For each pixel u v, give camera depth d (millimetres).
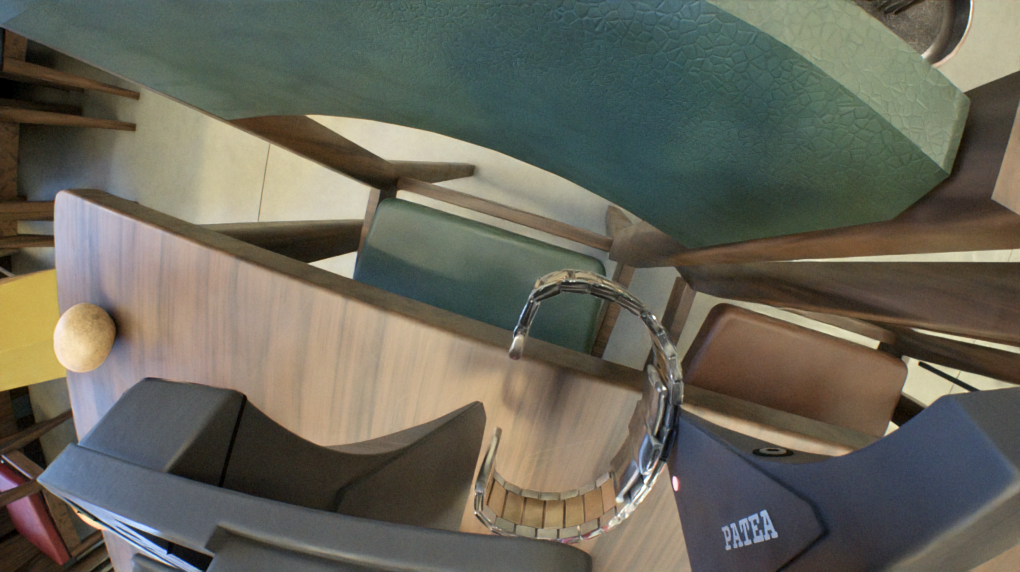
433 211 484
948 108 53
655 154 117
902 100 54
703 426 96
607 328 520
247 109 220
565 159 175
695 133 91
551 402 186
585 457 190
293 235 438
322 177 974
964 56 658
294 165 980
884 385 426
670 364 109
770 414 188
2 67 625
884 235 84
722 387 462
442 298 495
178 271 209
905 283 155
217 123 993
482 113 156
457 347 188
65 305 240
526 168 892
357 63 138
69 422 1463
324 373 204
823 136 65
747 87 66
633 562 199
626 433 184
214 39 129
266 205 1017
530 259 468
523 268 471
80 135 1099
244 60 150
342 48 126
